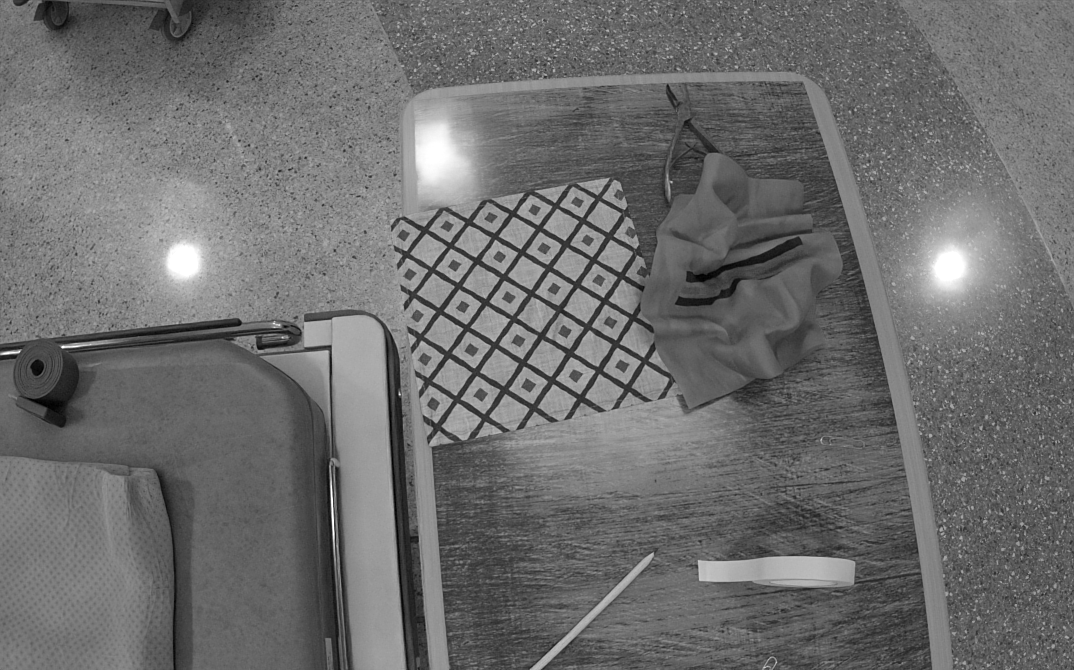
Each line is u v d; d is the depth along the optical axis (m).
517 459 0.774
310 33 2.063
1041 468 1.621
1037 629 1.487
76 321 1.773
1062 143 1.952
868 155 1.916
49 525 0.928
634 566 0.736
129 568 0.885
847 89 1.991
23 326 1.771
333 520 1.045
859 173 1.896
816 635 0.707
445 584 0.732
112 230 1.859
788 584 0.710
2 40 2.129
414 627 1.072
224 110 1.977
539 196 0.871
